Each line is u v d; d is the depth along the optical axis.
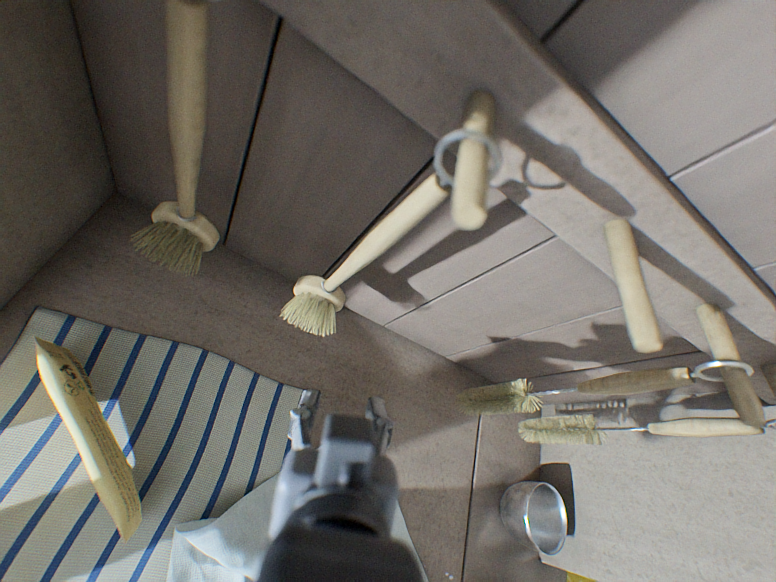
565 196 0.205
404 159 0.232
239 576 0.296
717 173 0.189
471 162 0.132
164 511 0.293
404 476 0.420
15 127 0.207
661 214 0.199
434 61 0.160
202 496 0.310
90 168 0.295
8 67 0.185
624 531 0.416
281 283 0.417
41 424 0.271
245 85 0.214
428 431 0.459
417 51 0.158
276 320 0.399
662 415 0.438
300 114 0.222
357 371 0.433
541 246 0.270
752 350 0.287
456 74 0.163
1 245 0.245
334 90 0.203
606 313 0.323
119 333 0.316
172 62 0.140
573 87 0.160
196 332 0.351
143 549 0.279
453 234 0.283
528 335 0.395
